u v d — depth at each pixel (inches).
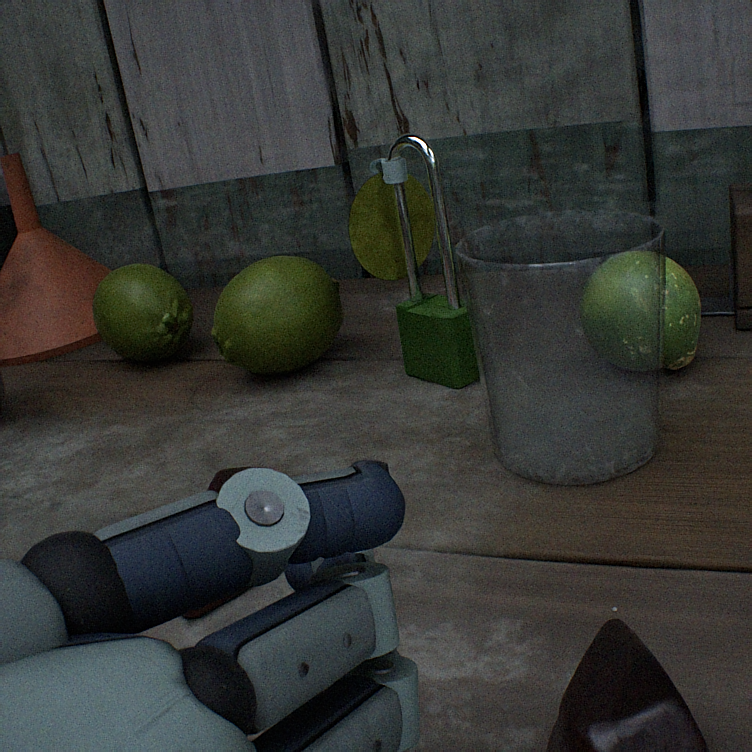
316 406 14.93
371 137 21.51
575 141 19.48
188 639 9.15
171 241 25.58
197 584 4.12
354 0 20.01
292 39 21.11
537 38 18.73
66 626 3.67
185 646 9.03
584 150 19.49
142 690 3.27
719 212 18.80
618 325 12.79
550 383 14.10
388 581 4.88
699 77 17.65
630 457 11.28
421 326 14.55
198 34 22.08
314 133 22.08
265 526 4.37
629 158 19.13
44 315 21.20
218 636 3.87
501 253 21.53
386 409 14.29
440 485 11.55
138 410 16.24
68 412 16.83
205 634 9.20
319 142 22.14
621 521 9.88
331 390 15.51
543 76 19.08
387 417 13.90
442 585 9.39
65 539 3.93
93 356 20.33
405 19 19.74
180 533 4.16
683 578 8.63
